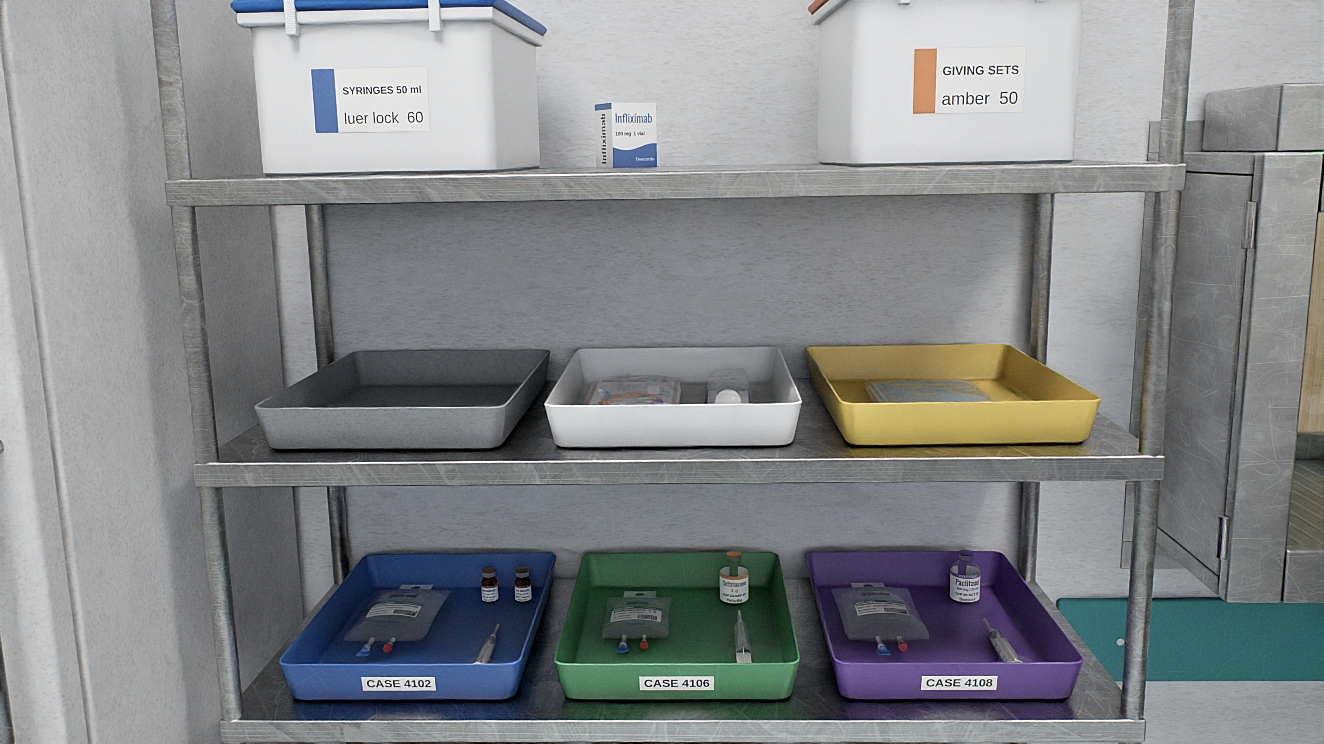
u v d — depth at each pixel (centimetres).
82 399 113.9
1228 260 147.3
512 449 130.9
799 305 168.2
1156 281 120.7
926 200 164.6
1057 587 175.6
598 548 176.6
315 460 127.5
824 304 168.0
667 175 119.5
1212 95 157.8
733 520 175.0
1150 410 123.1
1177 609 174.2
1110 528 173.5
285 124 126.6
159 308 130.4
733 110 162.9
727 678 134.6
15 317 102.9
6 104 101.9
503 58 131.0
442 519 176.4
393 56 124.3
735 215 165.9
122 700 121.2
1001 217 164.8
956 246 165.8
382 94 125.2
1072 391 136.0
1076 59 124.1
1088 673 141.6
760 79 162.0
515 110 138.0
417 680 135.8
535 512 175.7
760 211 165.6
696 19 160.6
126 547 122.3
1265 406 143.8
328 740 133.5
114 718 119.5
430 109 125.2
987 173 118.4
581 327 169.8
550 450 130.1
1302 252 139.9
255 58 125.8
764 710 133.7
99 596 116.7
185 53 137.8
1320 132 139.9
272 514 164.2
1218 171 149.8
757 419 128.3
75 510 112.4
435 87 124.7
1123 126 161.8
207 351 126.1
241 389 153.6
